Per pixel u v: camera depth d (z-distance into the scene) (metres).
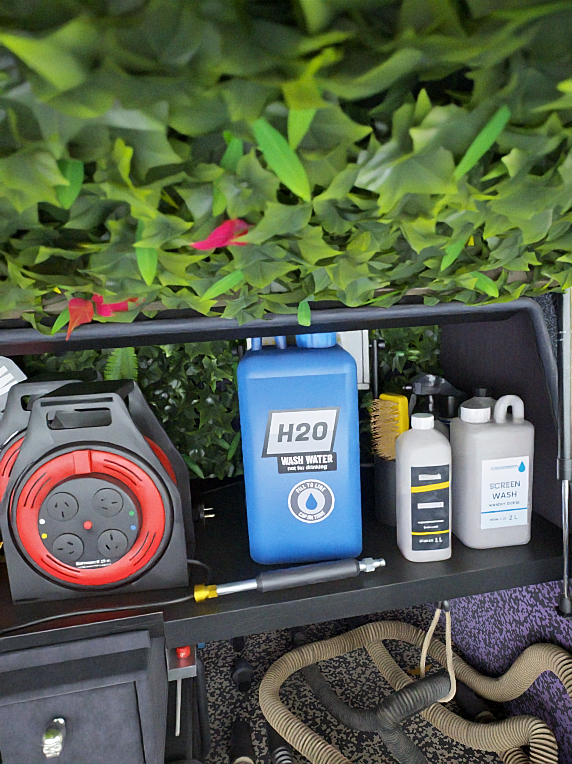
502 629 1.081
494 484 0.793
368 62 0.223
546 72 0.243
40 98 0.216
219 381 1.181
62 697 0.614
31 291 0.461
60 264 0.455
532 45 0.234
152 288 0.473
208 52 0.223
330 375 0.747
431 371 1.230
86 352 1.067
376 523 0.927
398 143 0.307
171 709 0.863
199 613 0.691
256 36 0.205
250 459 0.775
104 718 0.627
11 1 0.192
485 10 0.211
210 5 0.209
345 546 0.797
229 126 0.293
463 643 1.261
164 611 0.700
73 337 0.656
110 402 0.698
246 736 1.012
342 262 0.467
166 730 0.821
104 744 0.633
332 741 1.040
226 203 0.355
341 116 0.274
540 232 0.423
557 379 0.741
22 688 0.606
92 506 0.697
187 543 0.867
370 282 0.541
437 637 1.329
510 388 0.981
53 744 0.582
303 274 0.532
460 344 1.152
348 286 0.536
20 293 0.460
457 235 0.452
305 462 0.771
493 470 0.789
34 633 0.642
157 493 0.723
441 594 0.749
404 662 1.247
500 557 0.789
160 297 0.543
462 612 1.252
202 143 0.317
